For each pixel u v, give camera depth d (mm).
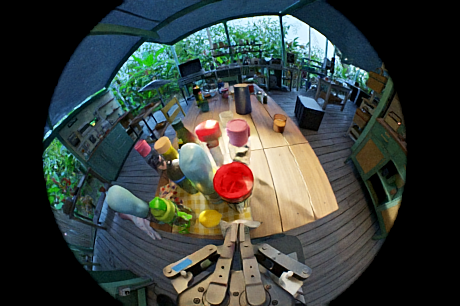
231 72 2362
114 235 715
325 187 275
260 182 368
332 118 1545
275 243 472
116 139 1640
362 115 589
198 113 835
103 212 991
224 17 1212
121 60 959
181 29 1194
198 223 305
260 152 456
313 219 223
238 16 1228
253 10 913
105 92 1269
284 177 356
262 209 303
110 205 130
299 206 271
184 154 170
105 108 1392
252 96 882
